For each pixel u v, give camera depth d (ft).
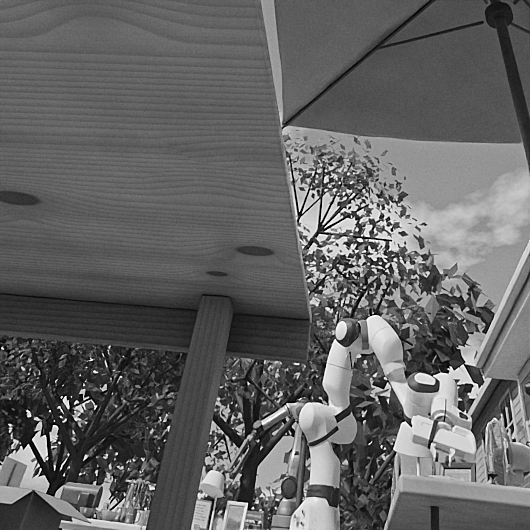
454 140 8.650
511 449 7.850
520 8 7.972
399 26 8.256
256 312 2.366
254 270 2.062
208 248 1.969
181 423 1.941
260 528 13.378
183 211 1.793
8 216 1.949
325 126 9.104
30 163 1.676
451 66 8.294
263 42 1.216
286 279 2.091
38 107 1.466
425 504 5.057
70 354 39.421
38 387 42.600
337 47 8.101
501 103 8.415
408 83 8.525
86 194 1.778
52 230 1.994
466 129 8.565
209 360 2.087
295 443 15.141
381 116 8.735
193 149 1.533
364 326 7.103
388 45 8.201
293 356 2.251
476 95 8.396
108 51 1.281
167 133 1.491
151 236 1.947
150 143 1.533
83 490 23.580
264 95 1.337
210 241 1.927
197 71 1.299
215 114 1.410
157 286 2.271
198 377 2.046
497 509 4.835
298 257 1.948
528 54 8.240
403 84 8.551
